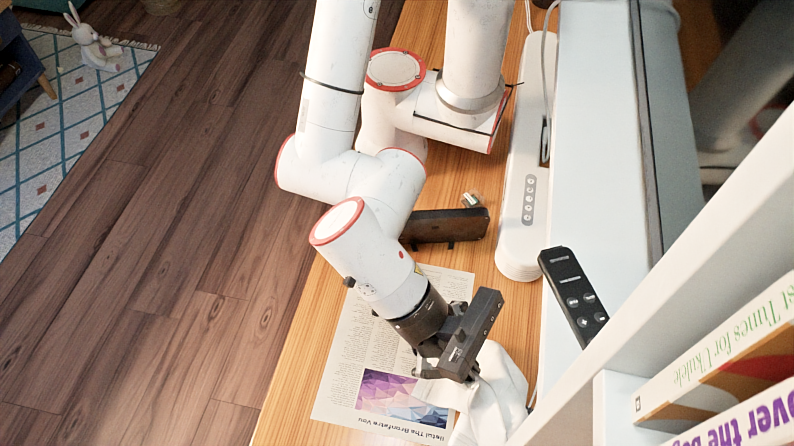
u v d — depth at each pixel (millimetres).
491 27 705
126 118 2155
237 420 1480
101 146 2063
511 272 886
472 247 951
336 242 576
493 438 718
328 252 588
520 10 1381
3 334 1609
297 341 840
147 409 1491
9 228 1823
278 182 696
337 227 587
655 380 258
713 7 426
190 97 2236
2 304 1667
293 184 688
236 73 2332
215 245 1812
